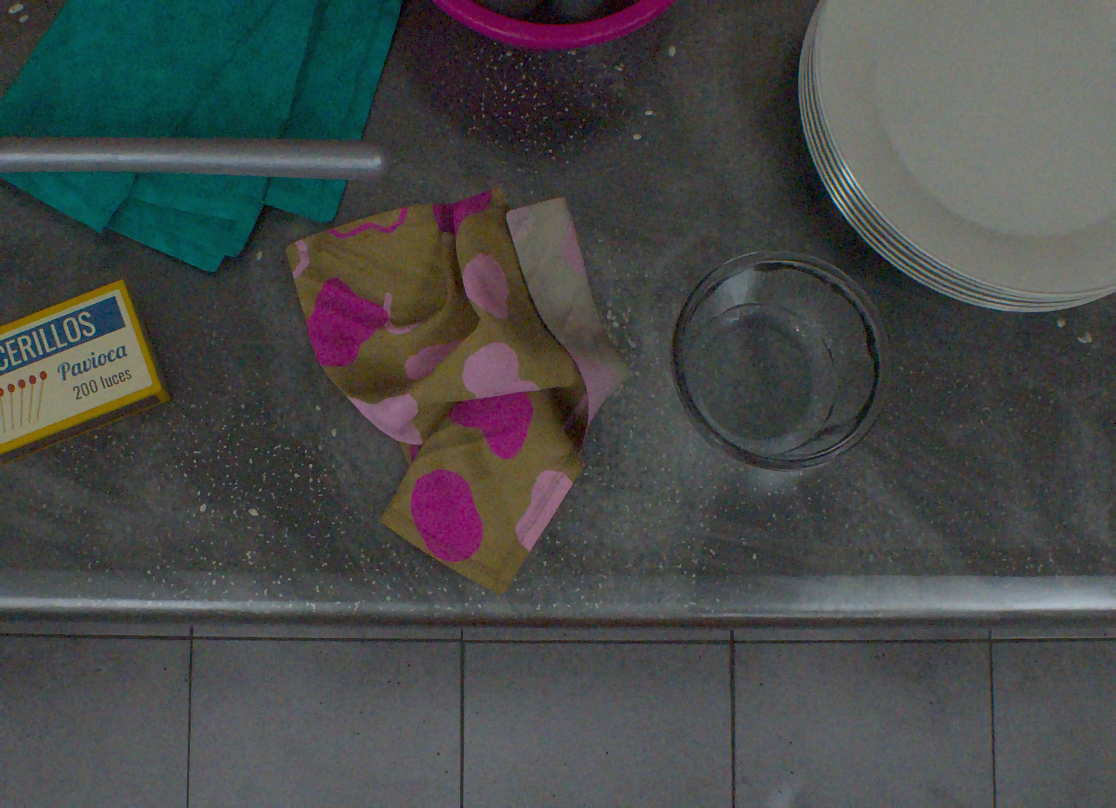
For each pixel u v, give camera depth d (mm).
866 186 624
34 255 674
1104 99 647
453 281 648
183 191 654
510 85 686
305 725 1526
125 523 653
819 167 657
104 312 644
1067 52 651
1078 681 1530
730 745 1522
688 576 646
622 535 652
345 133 675
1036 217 637
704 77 687
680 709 1528
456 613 647
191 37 657
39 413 637
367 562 649
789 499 654
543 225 662
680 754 1520
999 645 1537
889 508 653
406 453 657
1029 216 637
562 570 647
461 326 651
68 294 670
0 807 1513
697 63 688
